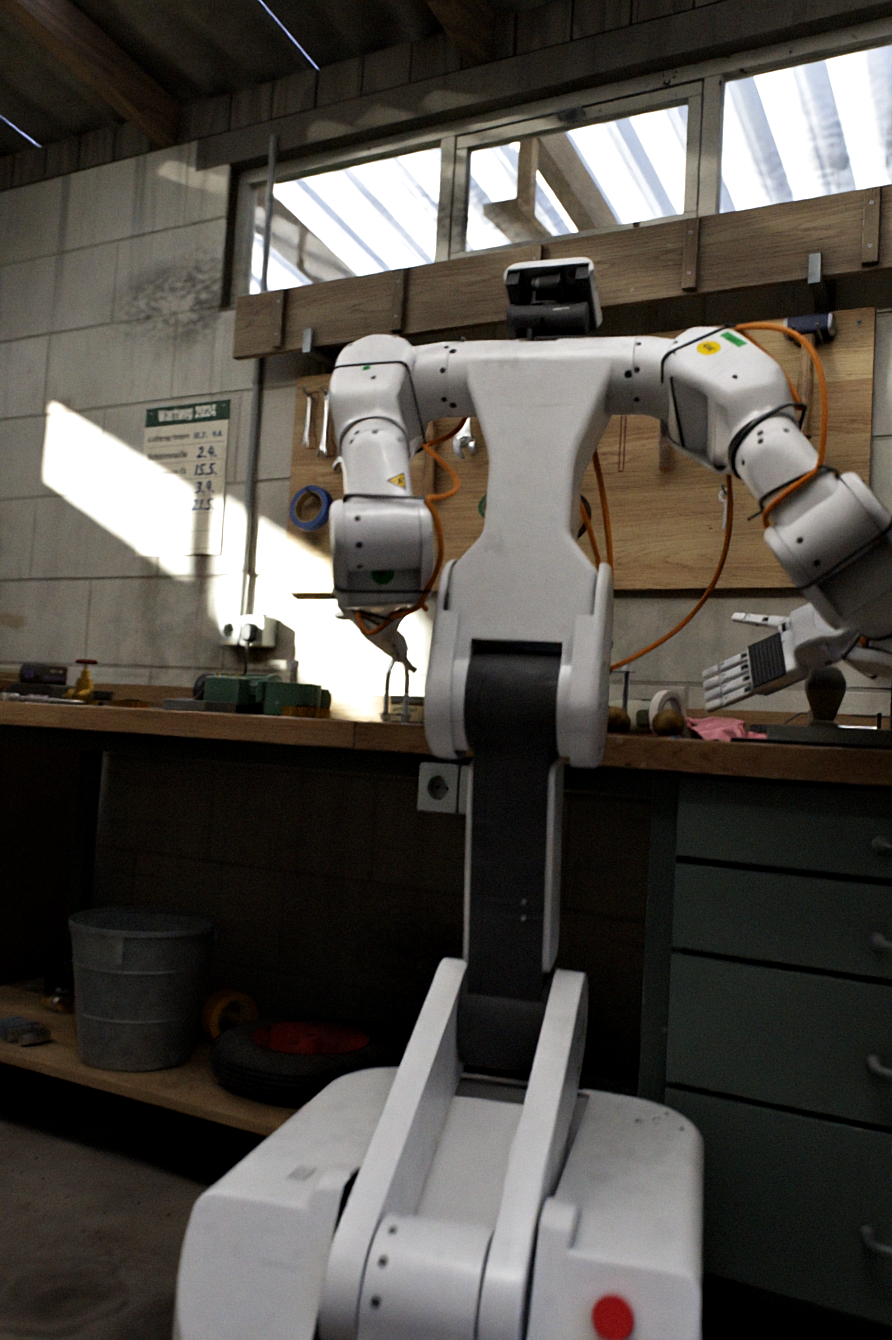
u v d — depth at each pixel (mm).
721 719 1931
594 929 2382
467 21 2571
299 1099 2009
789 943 1520
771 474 1297
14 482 3369
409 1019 2575
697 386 1360
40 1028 2340
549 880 1398
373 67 2853
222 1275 1106
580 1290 1043
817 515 1265
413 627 2658
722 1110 1544
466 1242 1077
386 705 2039
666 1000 1611
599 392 1441
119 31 2968
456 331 2672
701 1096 1559
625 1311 1009
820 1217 1472
